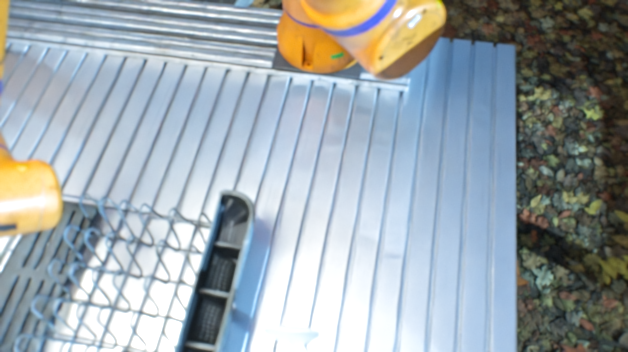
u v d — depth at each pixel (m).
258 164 1.009
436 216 0.953
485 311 0.851
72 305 0.880
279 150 1.024
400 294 0.883
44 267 0.885
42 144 1.051
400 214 0.945
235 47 1.112
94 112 1.088
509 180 0.972
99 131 1.062
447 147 1.014
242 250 0.797
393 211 0.948
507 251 0.902
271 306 0.868
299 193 0.974
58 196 0.681
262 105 1.097
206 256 0.802
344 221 0.942
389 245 0.915
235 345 0.838
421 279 0.882
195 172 1.005
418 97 1.078
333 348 0.831
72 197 0.940
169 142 1.043
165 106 1.089
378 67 0.816
